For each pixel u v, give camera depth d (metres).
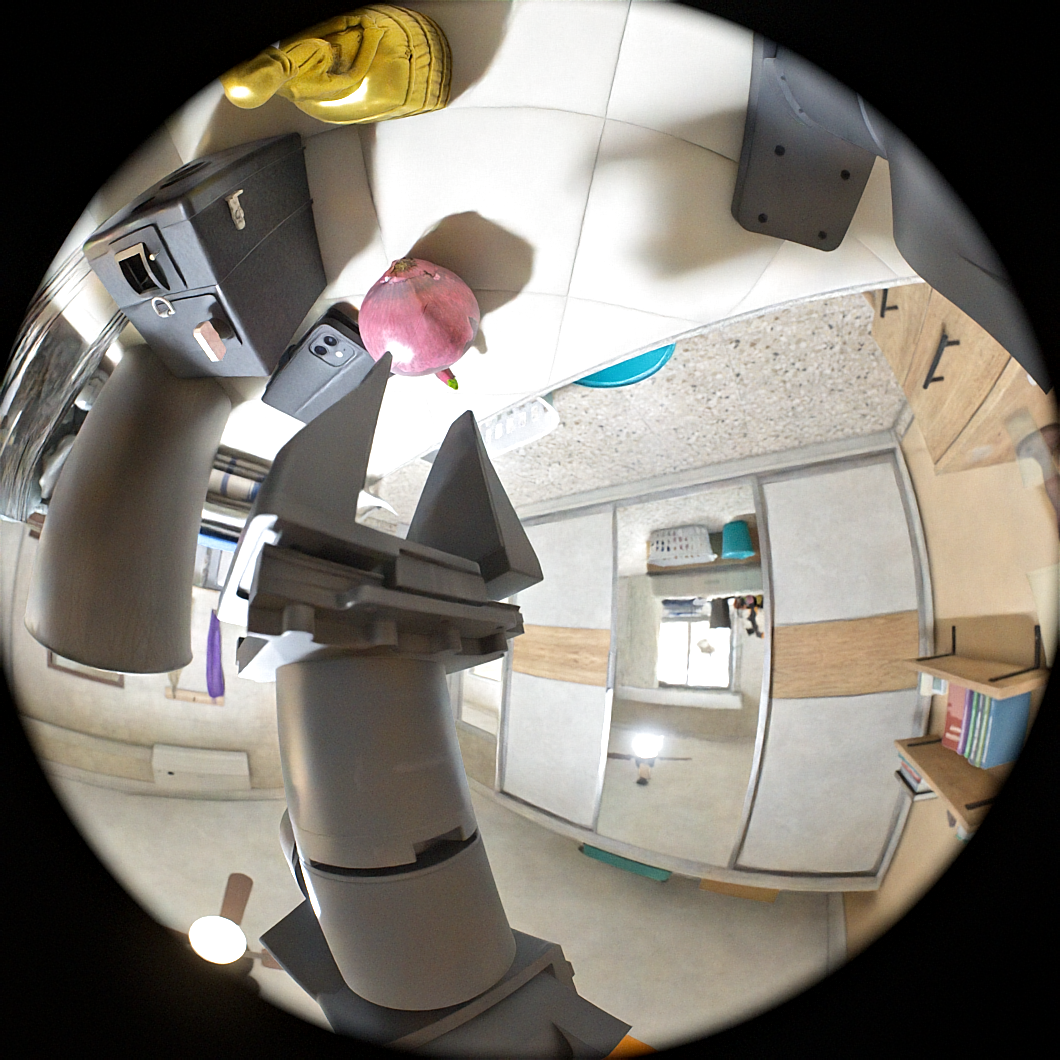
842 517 1.007
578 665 1.742
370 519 2.853
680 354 0.840
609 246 0.137
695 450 1.372
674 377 0.943
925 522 0.674
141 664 0.120
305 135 0.056
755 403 0.975
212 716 1.430
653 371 0.618
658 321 0.187
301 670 0.064
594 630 1.742
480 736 2.776
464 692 5.877
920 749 0.380
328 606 0.053
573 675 1.743
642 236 0.127
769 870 0.658
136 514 0.139
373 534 0.063
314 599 0.052
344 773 0.052
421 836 0.050
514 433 0.993
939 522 0.569
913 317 0.226
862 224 0.063
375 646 0.062
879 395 0.702
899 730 0.567
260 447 0.382
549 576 2.052
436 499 0.131
